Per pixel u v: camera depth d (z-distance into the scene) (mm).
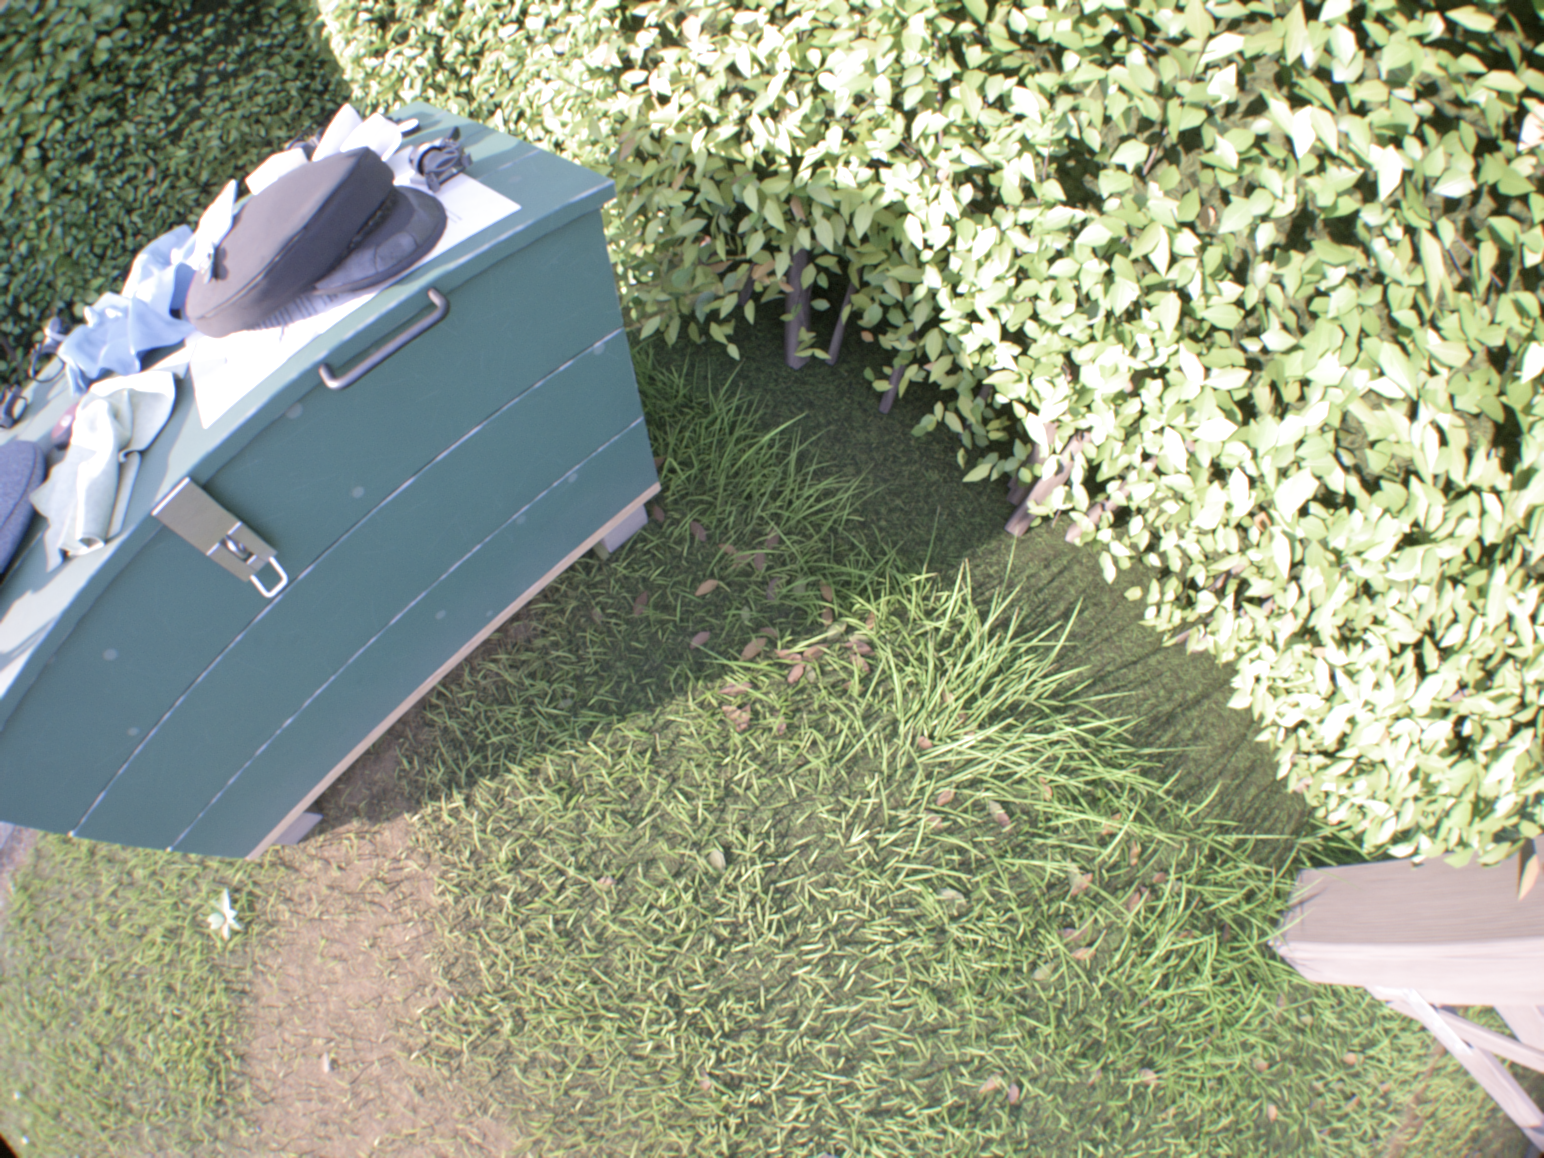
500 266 421
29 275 818
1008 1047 581
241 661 425
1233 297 382
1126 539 796
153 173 1009
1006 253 519
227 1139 392
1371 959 442
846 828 731
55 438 287
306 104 1396
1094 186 502
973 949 657
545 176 438
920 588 848
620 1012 605
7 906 437
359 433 414
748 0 531
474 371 474
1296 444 462
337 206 309
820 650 839
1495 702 306
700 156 631
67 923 479
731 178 711
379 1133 470
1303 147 242
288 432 356
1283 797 741
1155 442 553
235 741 460
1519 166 131
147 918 539
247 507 357
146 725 349
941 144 536
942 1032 605
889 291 750
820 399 1056
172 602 331
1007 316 564
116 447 272
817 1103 559
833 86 545
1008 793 755
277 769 538
